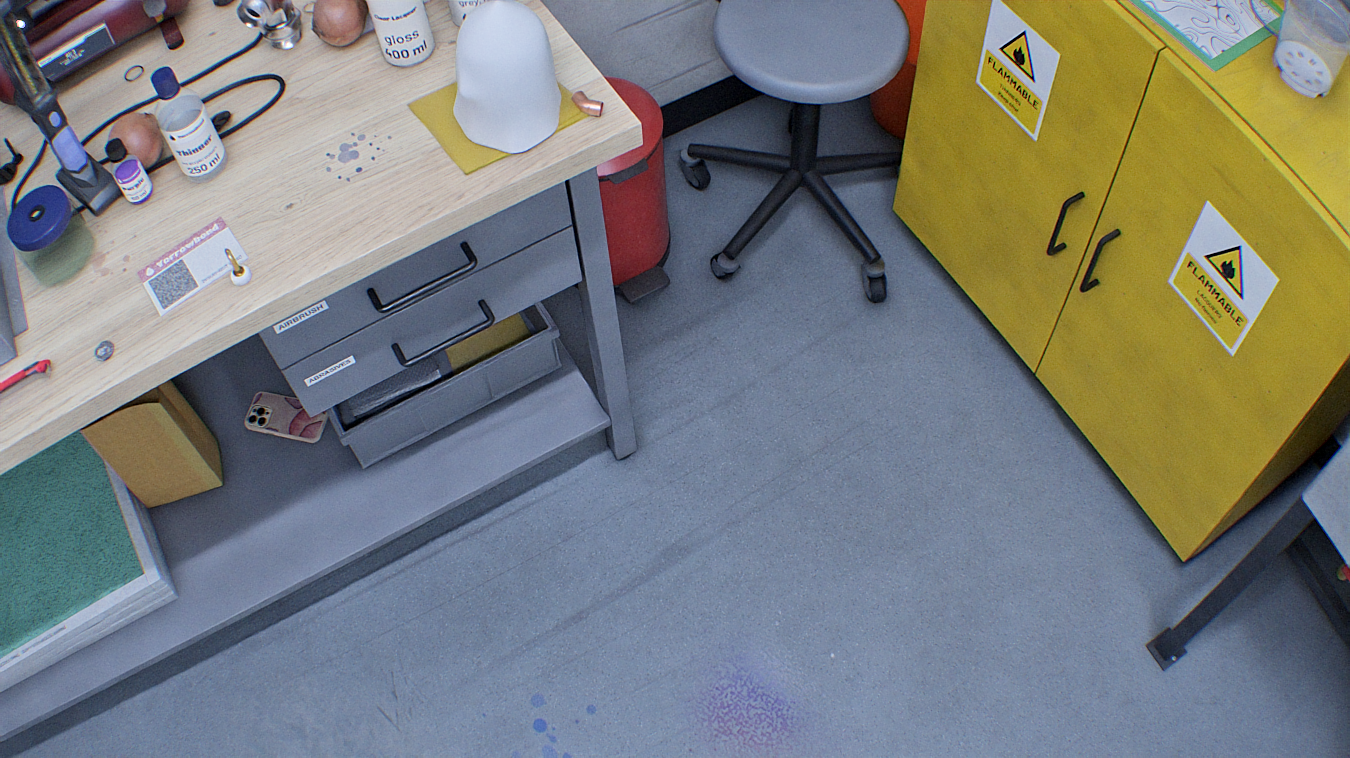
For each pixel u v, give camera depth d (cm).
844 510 201.2
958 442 206.7
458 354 200.5
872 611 191.3
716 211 236.8
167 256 123.9
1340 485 121.2
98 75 142.2
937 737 179.1
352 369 147.1
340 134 131.8
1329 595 165.6
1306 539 190.9
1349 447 117.1
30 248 116.7
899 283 225.3
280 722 185.8
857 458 206.2
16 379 115.2
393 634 193.5
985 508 199.6
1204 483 167.6
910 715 181.4
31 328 120.3
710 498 203.9
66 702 170.7
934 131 195.8
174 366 118.8
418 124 131.7
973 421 208.7
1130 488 189.5
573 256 153.8
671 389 215.7
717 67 238.9
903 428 208.8
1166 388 167.1
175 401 176.3
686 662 188.6
